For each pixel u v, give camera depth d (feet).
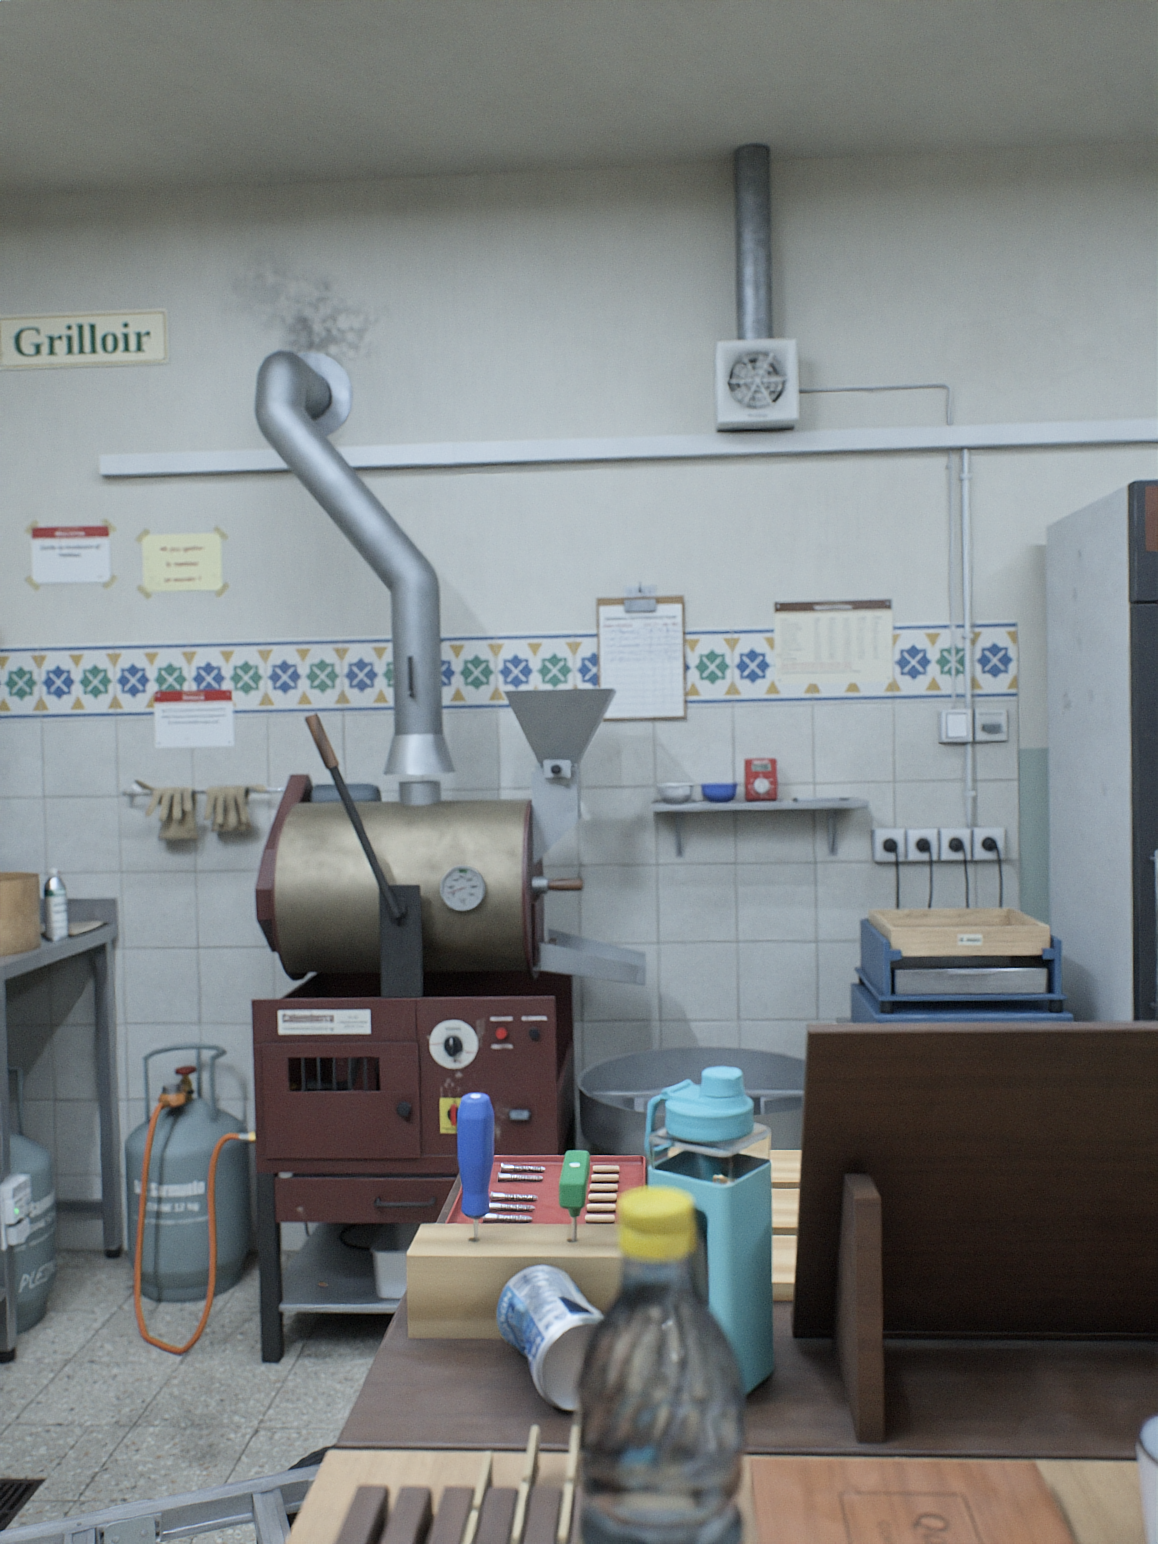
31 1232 9.814
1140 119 10.171
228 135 10.121
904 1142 3.120
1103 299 10.632
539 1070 9.084
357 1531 2.520
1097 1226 3.233
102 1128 11.182
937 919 10.125
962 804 10.808
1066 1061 2.972
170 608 11.188
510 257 10.917
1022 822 10.801
